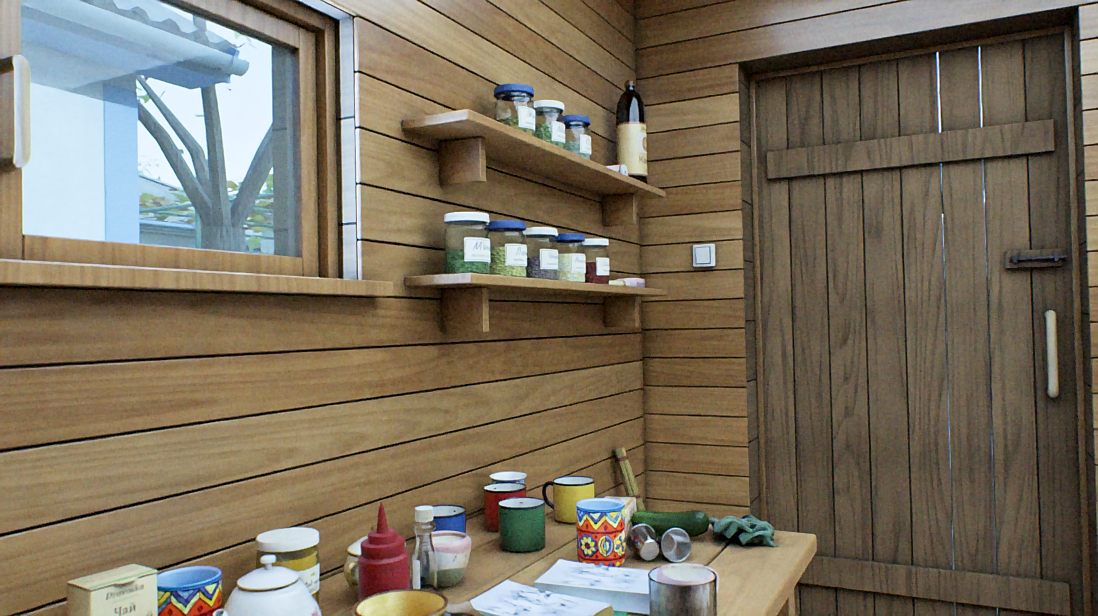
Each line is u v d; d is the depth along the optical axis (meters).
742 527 1.426
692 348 2.571
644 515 1.511
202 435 1.110
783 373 2.604
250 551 1.178
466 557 1.241
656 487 2.622
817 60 2.507
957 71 2.382
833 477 2.533
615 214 2.360
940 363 2.395
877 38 2.329
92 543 0.966
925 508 2.411
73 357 0.952
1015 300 2.309
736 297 2.508
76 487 0.951
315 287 1.259
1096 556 2.094
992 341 2.334
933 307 2.405
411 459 1.527
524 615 1.031
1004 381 2.319
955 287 2.379
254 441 1.191
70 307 0.950
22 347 0.901
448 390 1.643
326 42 1.427
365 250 1.425
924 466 2.413
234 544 1.155
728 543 1.461
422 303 1.572
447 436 1.635
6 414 0.884
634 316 2.330
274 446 1.225
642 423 2.626
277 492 1.228
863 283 2.496
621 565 1.331
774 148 2.623
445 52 1.668
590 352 2.275
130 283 0.979
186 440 1.087
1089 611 2.205
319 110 1.431
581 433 2.206
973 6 2.216
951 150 2.369
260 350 1.206
